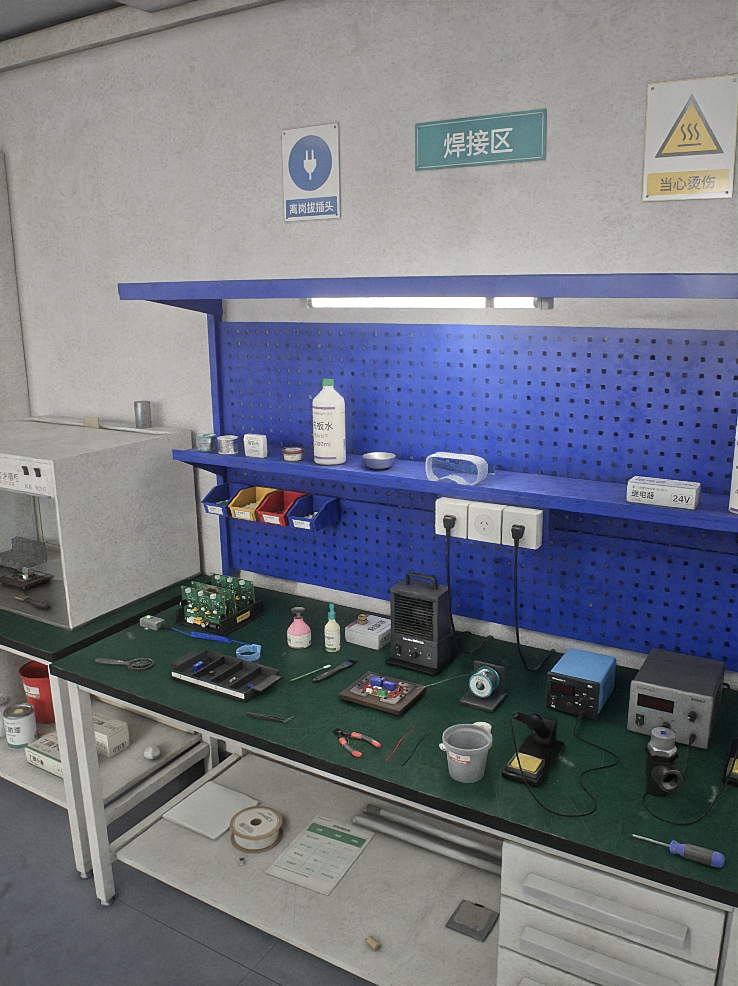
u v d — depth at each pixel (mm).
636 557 2010
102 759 2773
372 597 2457
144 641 2304
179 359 2707
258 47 2290
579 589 2107
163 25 2399
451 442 2204
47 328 3017
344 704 1945
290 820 2509
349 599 2562
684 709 1713
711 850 1374
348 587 2495
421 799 1603
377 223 2222
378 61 2114
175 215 2581
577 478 2044
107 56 2583
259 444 2332
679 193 1813
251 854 2355
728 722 1831
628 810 1528
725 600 1920
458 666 2133
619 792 1585
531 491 1922
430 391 2203
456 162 2065
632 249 1897
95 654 2222
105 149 2674
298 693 2000
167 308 2685
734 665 1942
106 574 2462
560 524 2095
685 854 1382
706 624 1956
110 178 2690
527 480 2031
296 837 2426
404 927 2072
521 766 1627
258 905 2153
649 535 1981
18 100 2837
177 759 2827
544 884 1515
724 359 1805
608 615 2082
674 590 1979
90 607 2421
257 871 2284
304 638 2241
